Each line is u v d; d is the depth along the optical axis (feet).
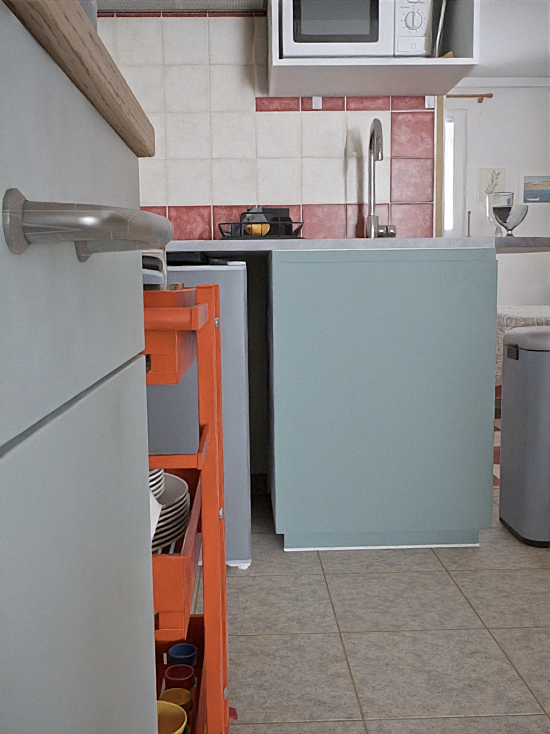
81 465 1.074
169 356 2.560
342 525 6.907
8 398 0.750
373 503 6.892
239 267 6.351
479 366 6.773
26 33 0.836
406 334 6.719
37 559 0.843
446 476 6.883
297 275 6.629
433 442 6.842
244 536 6.626
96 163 1.223
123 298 1.470
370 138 8.151
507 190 22.086
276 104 8.540
